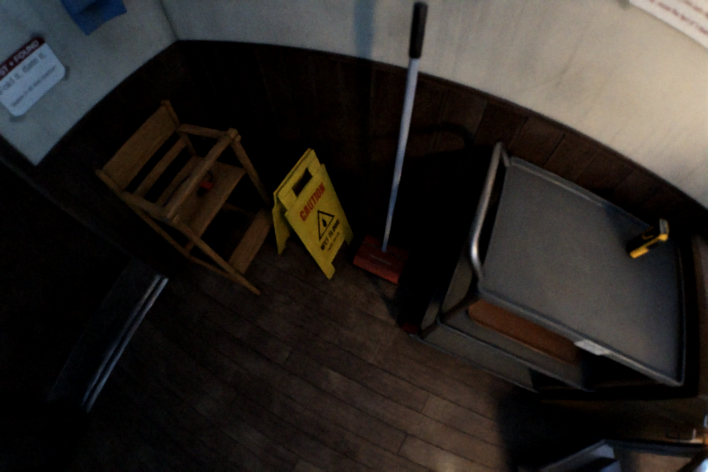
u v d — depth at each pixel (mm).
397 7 512
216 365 1219
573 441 935
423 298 1305
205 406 1135
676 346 403
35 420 789
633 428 701
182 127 961
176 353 1249
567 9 341
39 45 472
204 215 961
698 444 417
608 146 500
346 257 1425
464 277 840
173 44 866
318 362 1207
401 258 1277
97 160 818
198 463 1024
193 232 872
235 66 893
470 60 539
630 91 379
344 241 1466
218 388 1171
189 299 1372
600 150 515
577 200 591
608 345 435
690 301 434
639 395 493
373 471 988
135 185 1015
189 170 1072
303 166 960
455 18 475
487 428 1022
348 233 1402
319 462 1017
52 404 923
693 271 448
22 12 385
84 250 941
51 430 879
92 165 807
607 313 463
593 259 519
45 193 700
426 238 1268
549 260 528
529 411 1029
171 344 1270
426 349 1200
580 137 525
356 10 558
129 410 1121
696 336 385
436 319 776
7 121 488
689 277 458
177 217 775
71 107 652
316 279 1383
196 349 1255
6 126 491
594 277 501
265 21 682
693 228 470
